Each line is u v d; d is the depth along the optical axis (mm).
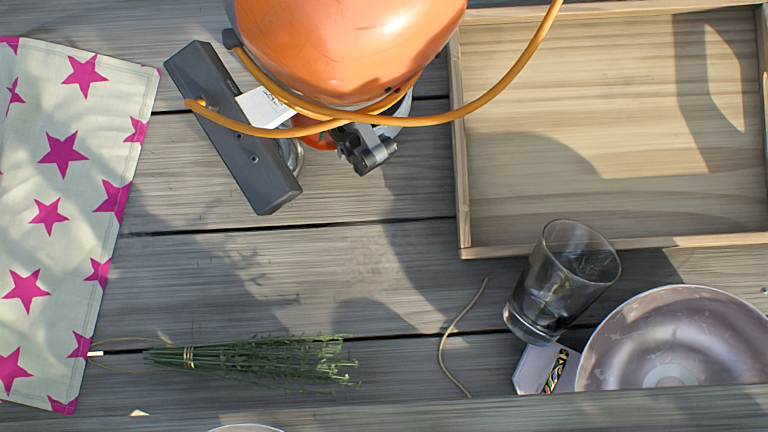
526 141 1568
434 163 1575
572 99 1570
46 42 1581
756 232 1531
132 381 1565
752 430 1284
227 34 983
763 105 1559
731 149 1567
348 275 1570
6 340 1558
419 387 1565
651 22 1573
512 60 1572
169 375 1566
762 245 1571
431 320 1568
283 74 946
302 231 1573
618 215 1564
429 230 1572
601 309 1568
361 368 1566
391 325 1568
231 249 1572
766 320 1482
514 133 1568
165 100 1579
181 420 1285
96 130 1576
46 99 1577
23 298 1562
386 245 1572
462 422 1284
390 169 1575
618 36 1573
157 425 1285
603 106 1569
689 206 1564
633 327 1552
